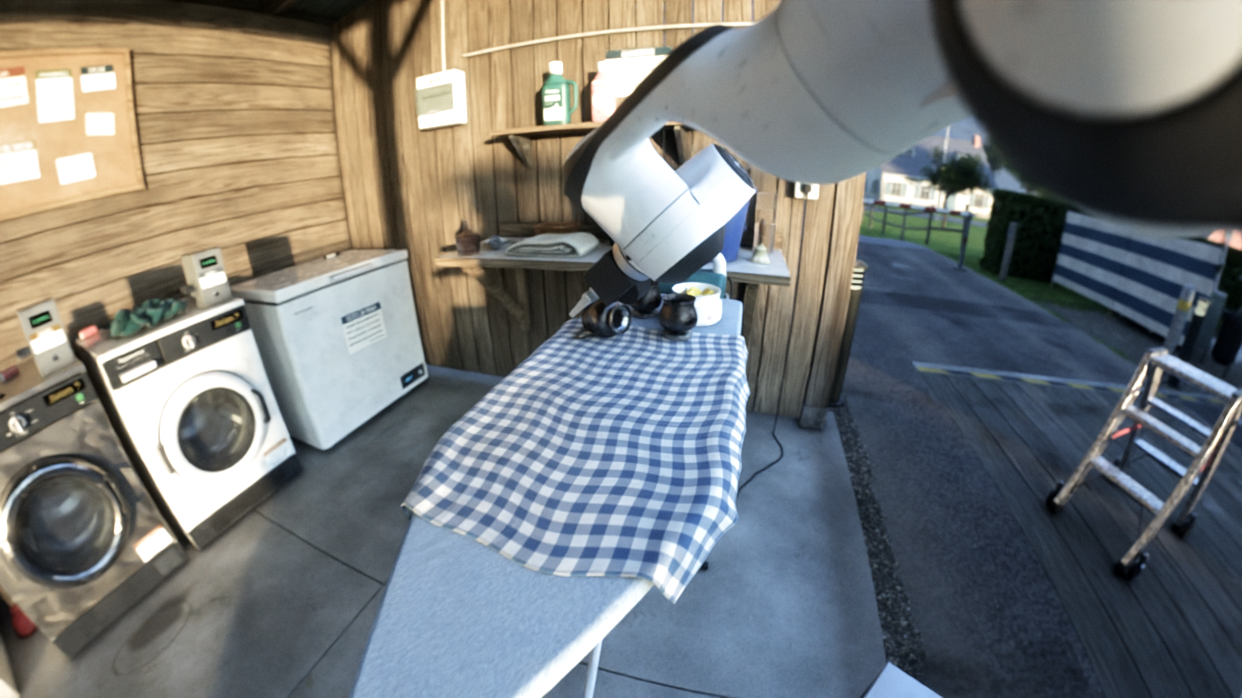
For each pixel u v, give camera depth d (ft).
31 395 1.969
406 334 7.549
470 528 1.316
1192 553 2.828
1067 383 7.611
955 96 0.442
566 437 1.824
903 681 1.205
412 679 0.819
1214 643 1.733
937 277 17.396
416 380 7.932
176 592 3.148
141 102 3.551
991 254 19.465
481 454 1.700
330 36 6.489
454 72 5.840
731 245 4.775
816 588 3.922
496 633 0.971
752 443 6.425
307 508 4.814
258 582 3.599
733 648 3.385
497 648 0.930
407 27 5.979
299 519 4.609
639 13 5.085
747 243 5.891
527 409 2.037
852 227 5.418
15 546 1.587
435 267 7.672
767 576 4.137
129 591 2.748
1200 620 2.047
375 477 5.551
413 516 1.359
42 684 1.473
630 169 1.246
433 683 0.819
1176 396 6.434
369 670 0.820
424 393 7.898
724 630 3.573
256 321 5.217
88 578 2.254
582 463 1.660
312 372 5.562
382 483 5.446
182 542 3.816
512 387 2.236
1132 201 0.180
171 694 2.135
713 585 4.081
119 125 3.324
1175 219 0.168
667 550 1.237
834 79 0.533
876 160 0.651
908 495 5.085
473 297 7.668
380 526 4.696
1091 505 4.198
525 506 1.430
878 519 4.755
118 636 2.384
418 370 7.955
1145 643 2.206
